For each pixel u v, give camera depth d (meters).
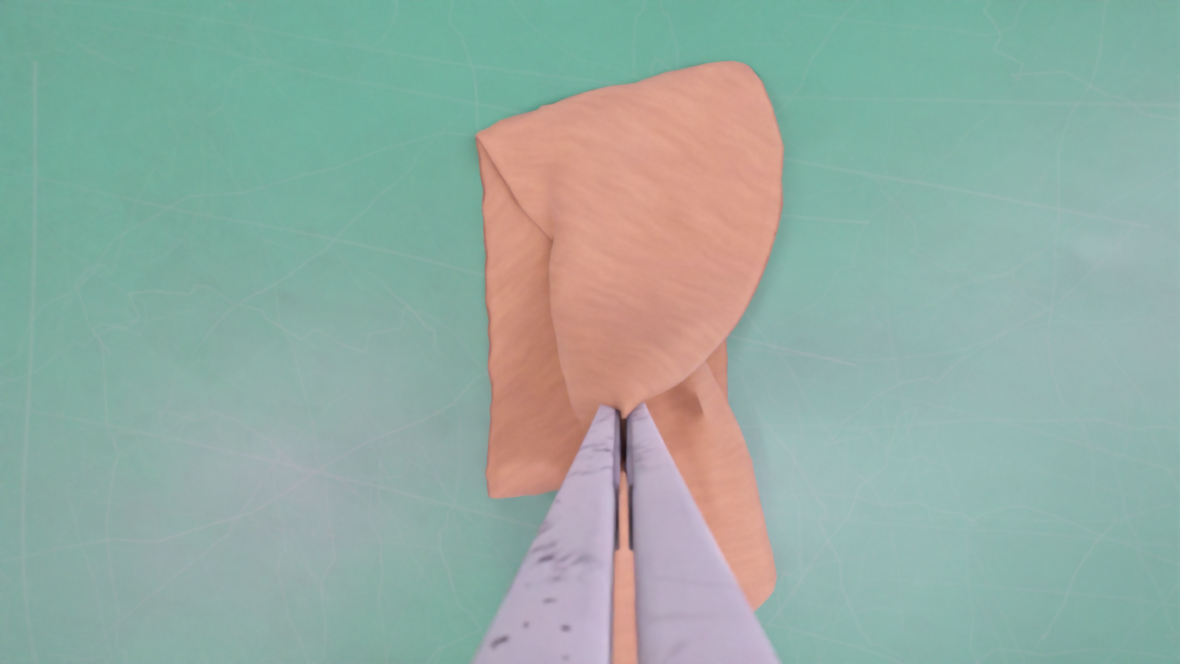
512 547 0.201
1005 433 0.191
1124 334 0.188
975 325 0.190
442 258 0.198
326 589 0.205
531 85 0.194
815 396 0.194
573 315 0.172
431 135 0.196
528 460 0.186
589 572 0.089
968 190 0.188
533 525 0.200
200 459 0.205
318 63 0.197
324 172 0.199
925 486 0.193
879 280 0.191
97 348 0.205
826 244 0.191
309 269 0.200
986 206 0.188
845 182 0.190
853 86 0.189
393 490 0.202
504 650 0.075
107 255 0.204
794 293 0.193
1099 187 0.186
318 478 0.203
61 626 0.211
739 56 0.190
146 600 0.209
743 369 0.194
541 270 0.194
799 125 0.190
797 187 0.191
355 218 0.199
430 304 0.199
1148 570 0.191
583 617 0.080
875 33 0.188
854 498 0.195
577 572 0.089
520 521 0.201
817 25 0.188
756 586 0.187
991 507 0.193
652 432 0.140
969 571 0.194
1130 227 0.186
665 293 0.176
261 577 0.206
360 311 0.200
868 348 0.192
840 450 0.194
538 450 0.186
